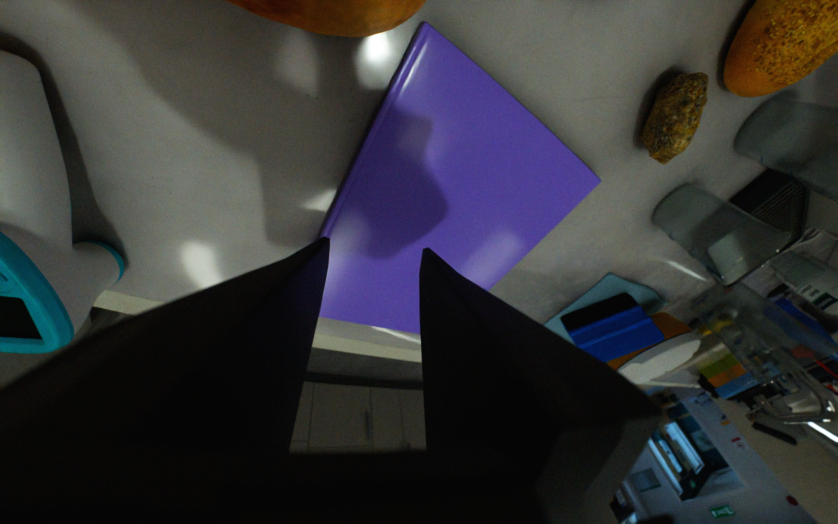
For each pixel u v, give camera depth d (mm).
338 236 178
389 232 184
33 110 90
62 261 115
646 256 292
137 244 161
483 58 130
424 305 91
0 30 84
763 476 3272
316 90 126
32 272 99
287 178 154
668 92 146
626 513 3523
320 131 140
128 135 120
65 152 117
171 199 147
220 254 180
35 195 98
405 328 273
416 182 161
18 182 92
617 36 132
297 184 157
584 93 151
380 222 176
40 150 96
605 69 143
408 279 221
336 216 167
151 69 105
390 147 143
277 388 56
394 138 140
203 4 95
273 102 126
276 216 169
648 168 201
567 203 197
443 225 189
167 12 94
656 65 146
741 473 3462
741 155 211
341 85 127
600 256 272
